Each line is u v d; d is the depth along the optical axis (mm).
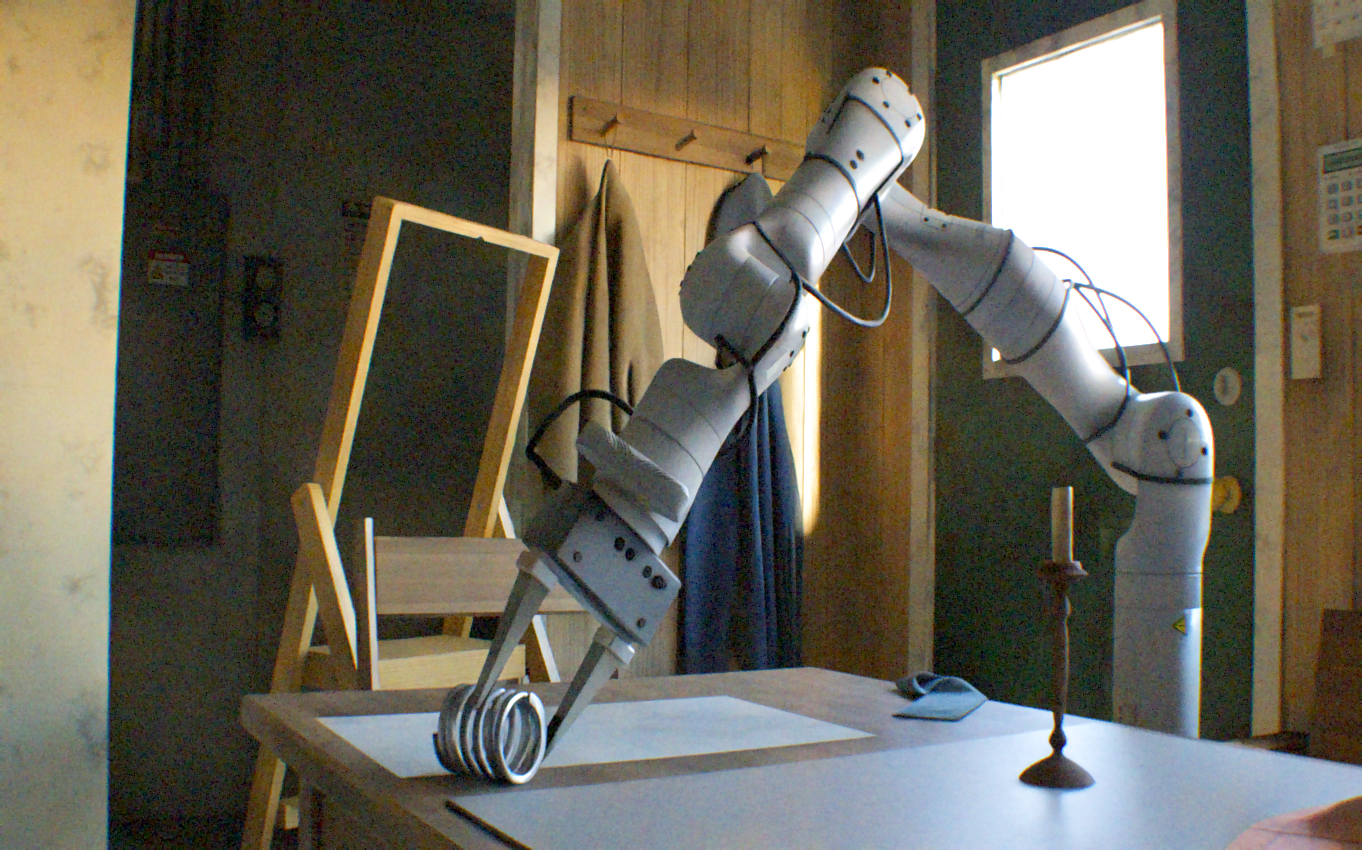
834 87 3369
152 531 3865
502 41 4697
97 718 2309
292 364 4251
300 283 4271
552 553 909
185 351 3935
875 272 3345
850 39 3404
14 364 2210
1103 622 2644
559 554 906
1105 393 1315
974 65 3039
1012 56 2920
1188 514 1253
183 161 4012
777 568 3150
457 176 4590
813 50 3334
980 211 3011
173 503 3903
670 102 3091
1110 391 1318
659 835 772
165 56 4035
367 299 2000
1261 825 781
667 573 964
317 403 4295
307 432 4273
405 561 1559
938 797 885
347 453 2037
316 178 4308
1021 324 1242
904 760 1018
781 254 1024
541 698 1324
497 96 4681
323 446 2047
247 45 4184
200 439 3954
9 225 2205
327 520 2021
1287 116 2290
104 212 2336
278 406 4222
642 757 1029
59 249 2271
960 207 3071
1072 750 1060
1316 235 2234
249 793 4128
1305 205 2255
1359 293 2155
